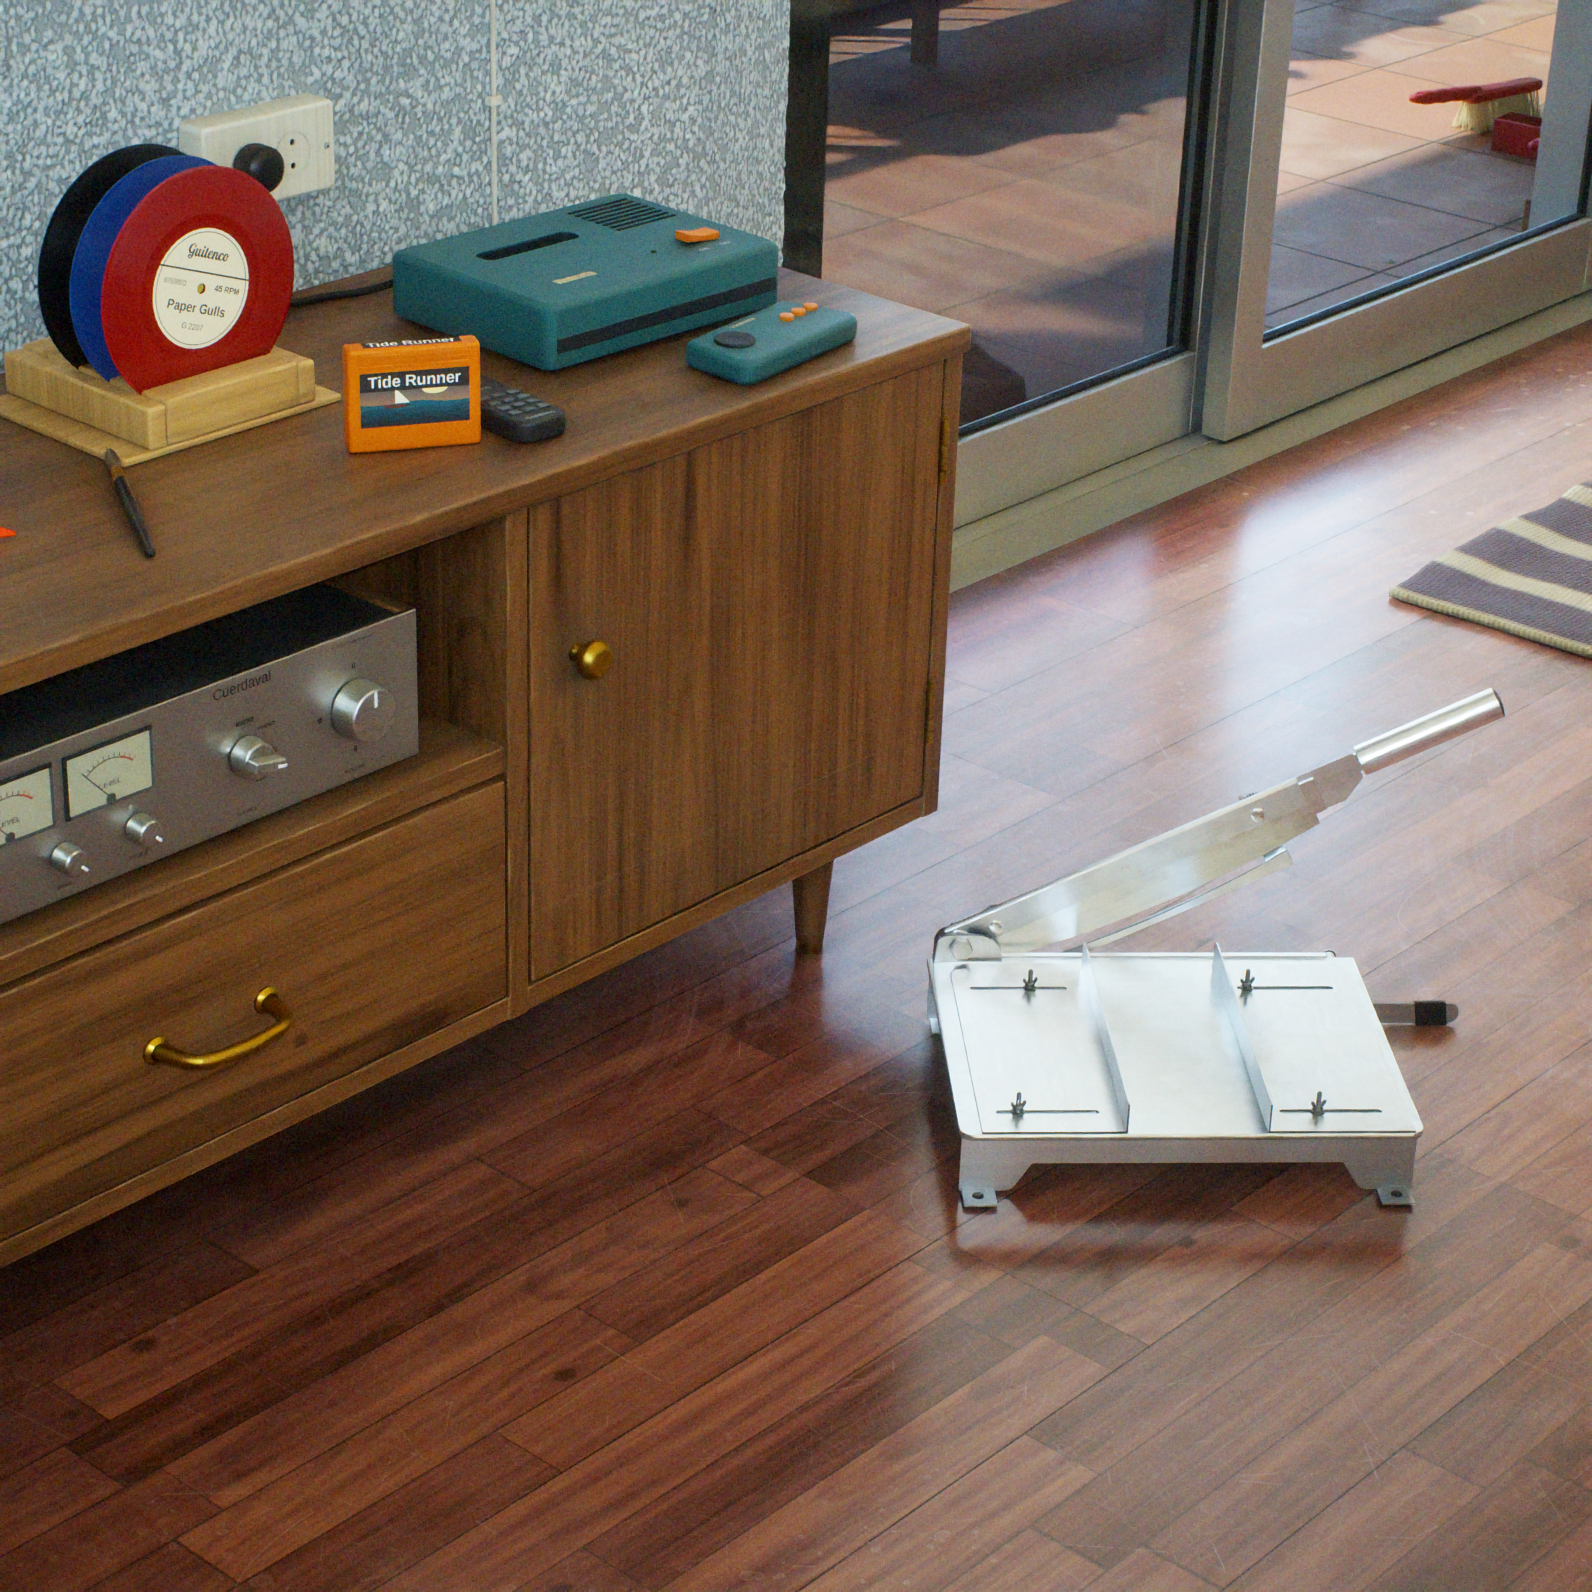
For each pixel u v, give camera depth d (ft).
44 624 7.225
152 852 7.667
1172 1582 7.419
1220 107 13.032
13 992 7.392
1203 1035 9.082
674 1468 7.714
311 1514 7.535
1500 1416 7.980
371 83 9.402
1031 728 11.190
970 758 10.979
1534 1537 7.594
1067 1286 8.390
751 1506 7.604
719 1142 8.919
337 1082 8.250
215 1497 7.578
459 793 8.279
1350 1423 7.938
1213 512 12.908
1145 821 10.622
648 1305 8.267
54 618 7.254
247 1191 8.653
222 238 8.153
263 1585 7.322
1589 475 13.362
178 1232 8.483
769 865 9.248
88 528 7.694
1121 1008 9.195
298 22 9.146
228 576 7.480
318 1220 8.547
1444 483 13.242
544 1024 9.424
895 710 9.452
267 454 8.128
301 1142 8.861
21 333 8.797
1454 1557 7.524
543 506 8.143
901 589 9.297
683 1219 8.598
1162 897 9.386
